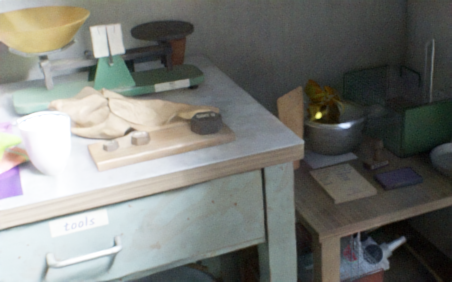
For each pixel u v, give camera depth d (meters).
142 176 1.083
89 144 1.161
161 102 1.312
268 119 1.292
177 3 1.642
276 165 1.204
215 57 1.740
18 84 1.519
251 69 1.799
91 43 1.587
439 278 1.826
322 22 1.839
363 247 1.817
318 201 1.454
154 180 1.092
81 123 1.251
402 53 1.999
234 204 1.192
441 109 1.626
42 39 1.249
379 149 1.570
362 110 1.689
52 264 1.044
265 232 1.264
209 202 1.167
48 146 1.053
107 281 1.148
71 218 1.065
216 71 1.570
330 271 1.403
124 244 1.125
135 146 1.149
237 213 1.202
